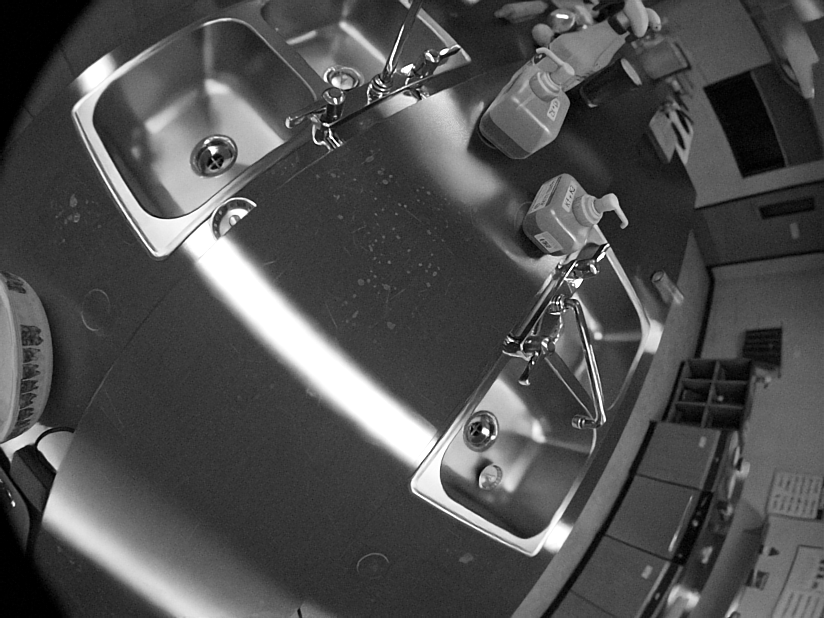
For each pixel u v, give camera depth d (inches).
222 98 19.11
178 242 13.31
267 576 10.38
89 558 4.76
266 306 11.86
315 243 13.09
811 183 81.59
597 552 82.92
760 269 132.10
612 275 36.31
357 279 14.14
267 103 20.67
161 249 12.72
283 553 11.07
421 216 16.02
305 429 12.47
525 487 33.59
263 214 11.76
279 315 12.16
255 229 11.58
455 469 31.10
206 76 16.89
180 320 9.70
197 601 7.93
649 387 108.83
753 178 103.72
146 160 15.65
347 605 17.09
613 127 28.35
